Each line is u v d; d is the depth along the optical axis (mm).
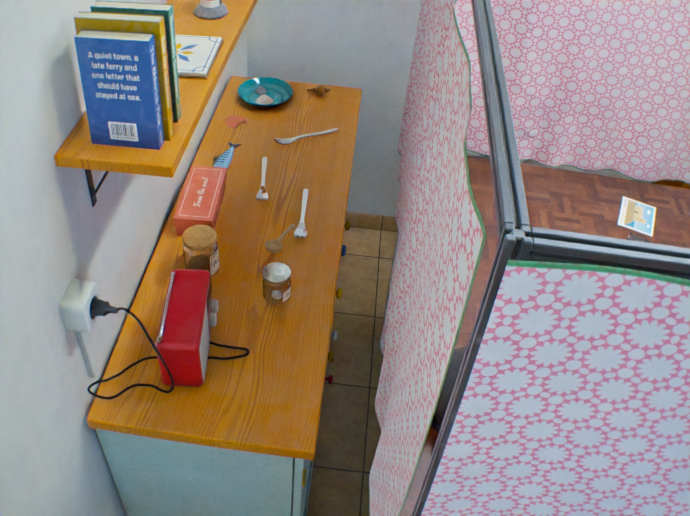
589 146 2016
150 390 1250
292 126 1943
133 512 1480
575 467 634
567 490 663
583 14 1747
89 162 986
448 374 1312
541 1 1735
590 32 1769
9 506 934
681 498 636
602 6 1718
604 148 2019
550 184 2006
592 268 464
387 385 1254
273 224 1622
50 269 1024
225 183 1704
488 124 616
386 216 2899
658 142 1963
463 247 538
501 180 530
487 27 760
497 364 537
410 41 2361
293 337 1370
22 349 951
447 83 796
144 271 1525
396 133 2624
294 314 1416
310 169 1794
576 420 585
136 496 1421
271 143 1873
